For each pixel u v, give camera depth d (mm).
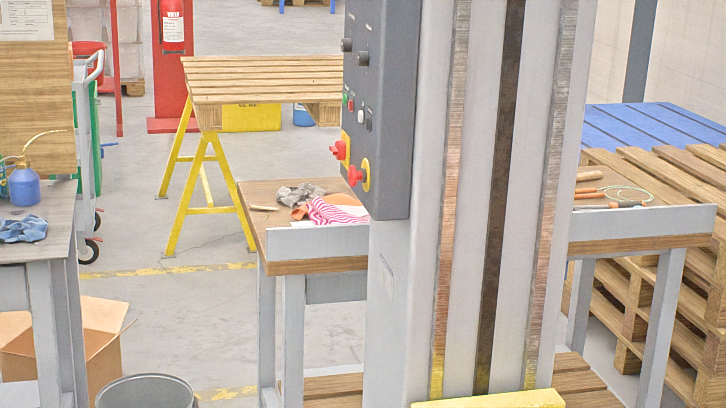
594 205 2548
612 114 4734
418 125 1588
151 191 5060
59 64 2491
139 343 3456
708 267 2886
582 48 1610
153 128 6152
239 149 5874
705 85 4819
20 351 3116
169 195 5010
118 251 4264
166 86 6331
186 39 6256
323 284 2344
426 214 1646
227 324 3627
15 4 2412
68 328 2689
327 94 4150
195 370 3287
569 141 1667
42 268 2165
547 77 1612
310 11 11688
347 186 2681
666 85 5173
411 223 1653
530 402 1763
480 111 1603
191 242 4399
